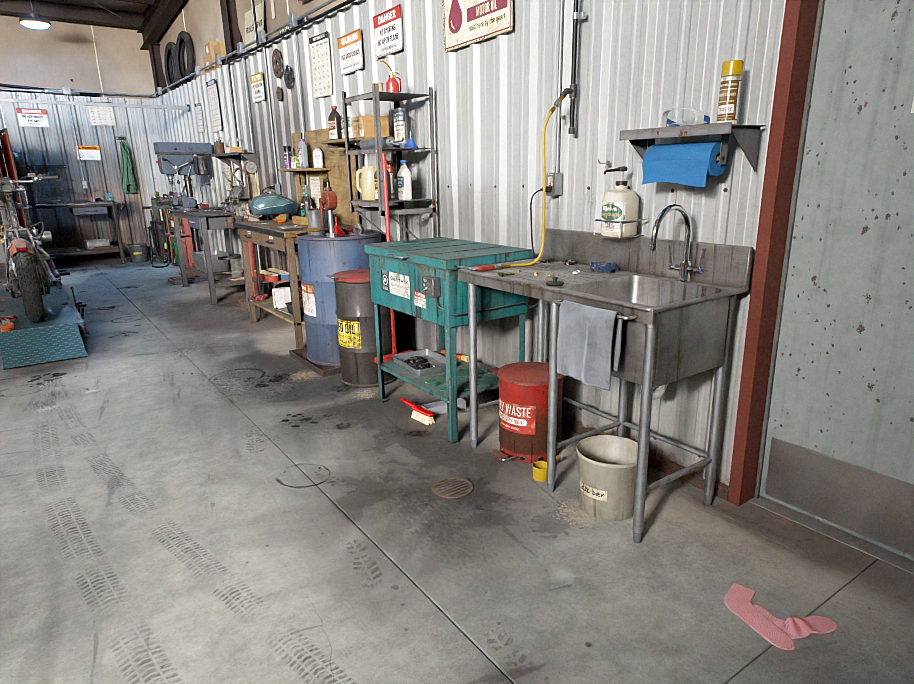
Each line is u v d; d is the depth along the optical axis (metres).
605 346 2.063
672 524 2.351
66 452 3.069
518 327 3.442
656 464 2.770
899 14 1.879
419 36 3.740
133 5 9.172
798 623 1.836
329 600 1.975
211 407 3.607
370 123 3.908
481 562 2.146
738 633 1.810
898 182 1.949
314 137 5.096
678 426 2.676
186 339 5.082
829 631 1.811
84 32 9.366
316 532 2.344
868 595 1.961
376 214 4.573
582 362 2.165
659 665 1.699
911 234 1.945
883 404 2.091
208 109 7.603
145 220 10.213
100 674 1.714
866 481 2.177
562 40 2.785
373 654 1.754
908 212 1.941
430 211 3.801
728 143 2.277
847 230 2.088
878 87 1.951
